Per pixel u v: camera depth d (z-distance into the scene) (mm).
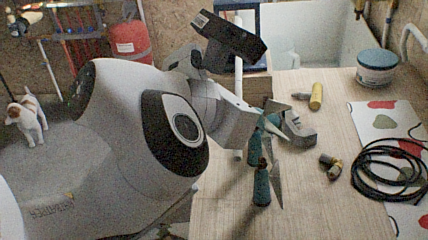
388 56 1048
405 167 816
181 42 2593
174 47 2619
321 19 1722
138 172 396
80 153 2337
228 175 845
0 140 2508
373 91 1046
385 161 835
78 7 2463
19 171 2256
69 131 2520
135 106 413
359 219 726
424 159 830
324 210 750
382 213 733
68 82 2839
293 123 938
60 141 2446
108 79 412
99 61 426
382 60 1035
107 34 2459
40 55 2692
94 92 403
